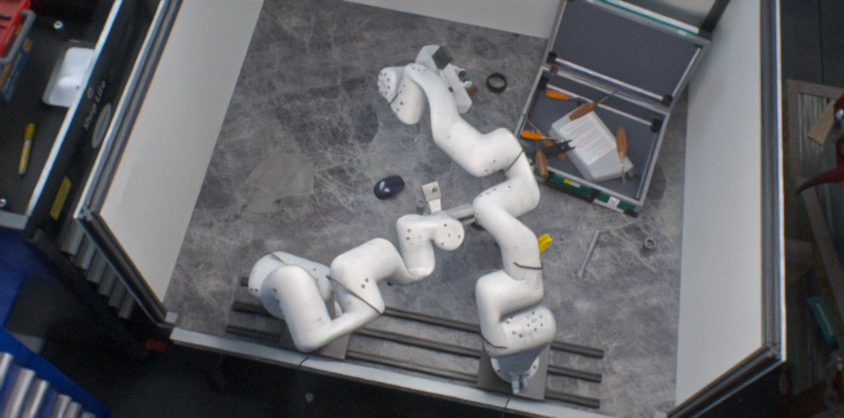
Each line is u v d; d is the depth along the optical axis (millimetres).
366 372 2167
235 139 2448
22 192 2091
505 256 1849
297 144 2452
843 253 2577
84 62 2257
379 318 2231
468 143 1847
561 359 2208
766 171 1750
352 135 2476
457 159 1871
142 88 1756
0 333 1888
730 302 1902
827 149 2769
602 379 2191
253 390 2918
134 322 2670
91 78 2073
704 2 2400
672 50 2302
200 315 2207
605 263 2338
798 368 2539
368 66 2589
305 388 2931
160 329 2996
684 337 2198
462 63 2613
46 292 2292
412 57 2613
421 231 1867
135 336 2704
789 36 3748
